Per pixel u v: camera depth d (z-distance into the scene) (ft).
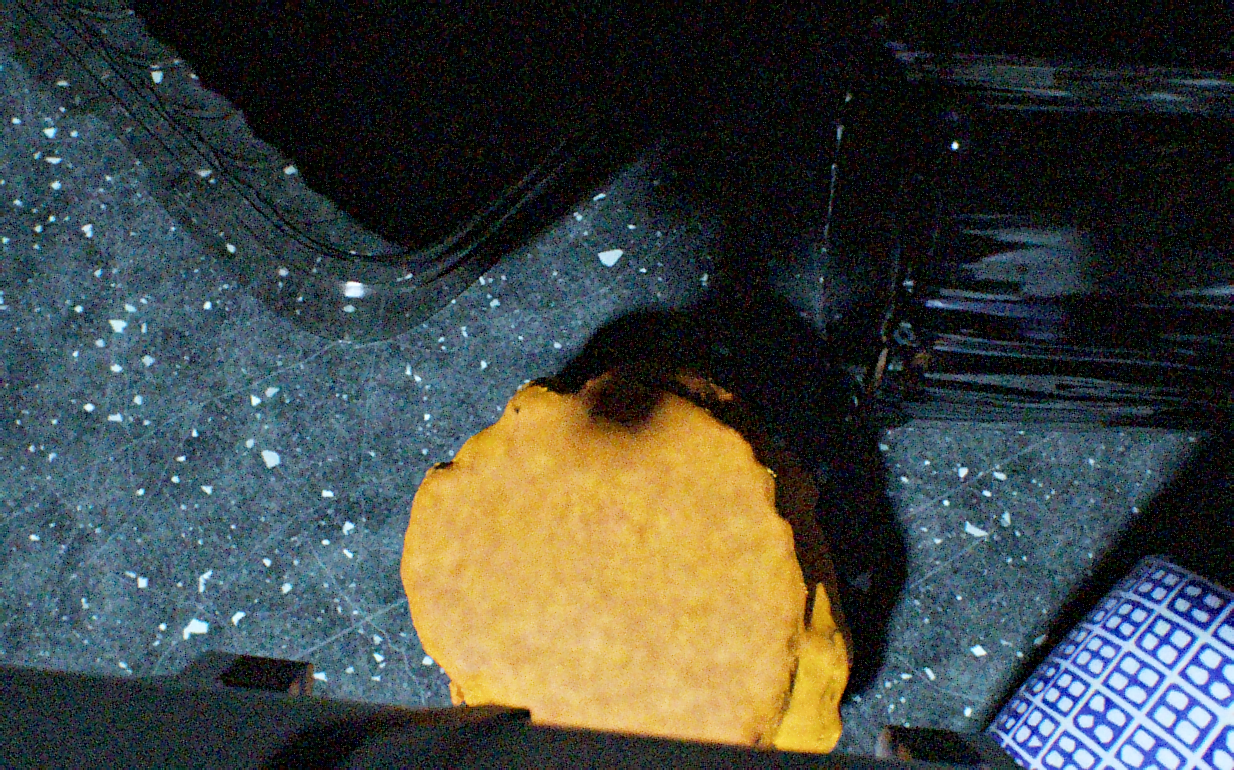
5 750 0.350
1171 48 1.103
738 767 0.403
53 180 1.104
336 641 0.984
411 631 0.984
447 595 0.878
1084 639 0.789
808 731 0.871
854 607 0.978
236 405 1.041
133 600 0.998
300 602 0.993
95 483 1.026
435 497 0.894
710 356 1.038
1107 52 1.104
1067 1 1.119
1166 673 0.721
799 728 0.867
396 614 0.988
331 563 1.001
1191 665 0.714
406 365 1.045
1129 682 0.732
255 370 1.049
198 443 1.033
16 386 1.052
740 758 0.412
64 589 1.003
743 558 0.854
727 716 0.835
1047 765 0.738
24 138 1.117
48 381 1.052
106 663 0.985
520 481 0.887
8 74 1.135
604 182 1.086
